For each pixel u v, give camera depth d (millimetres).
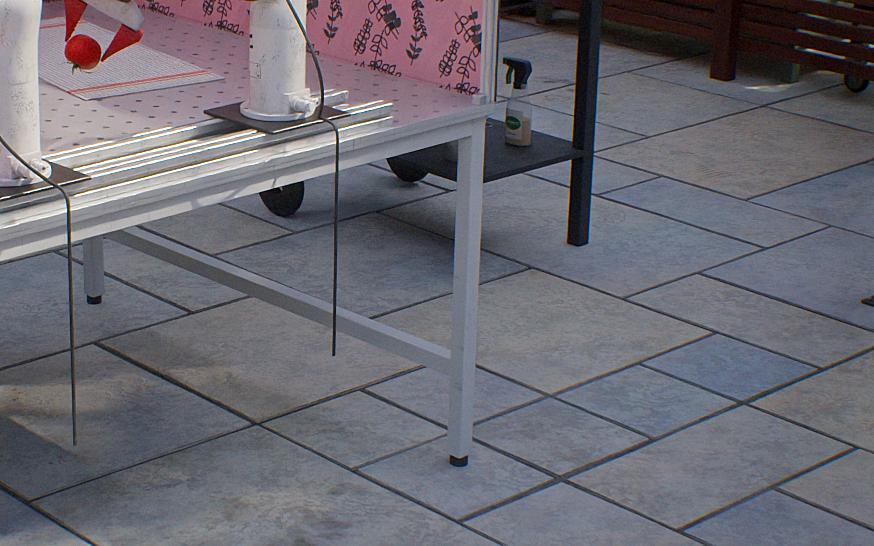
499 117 6278
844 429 4052
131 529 3652
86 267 4717
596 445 3987
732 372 4339
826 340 4511
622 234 5211
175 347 4484
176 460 3928
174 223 5303
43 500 3764
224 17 4216
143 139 3315
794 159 5843
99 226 3149
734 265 4984
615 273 4931
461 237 3757
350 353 4448
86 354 4445
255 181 3348
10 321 4634
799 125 6189
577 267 4974
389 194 5536
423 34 3785
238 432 4053
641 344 4494
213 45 4102
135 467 3898
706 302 4740
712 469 3880
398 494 3796
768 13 6557
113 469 3892
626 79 6723
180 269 4965
